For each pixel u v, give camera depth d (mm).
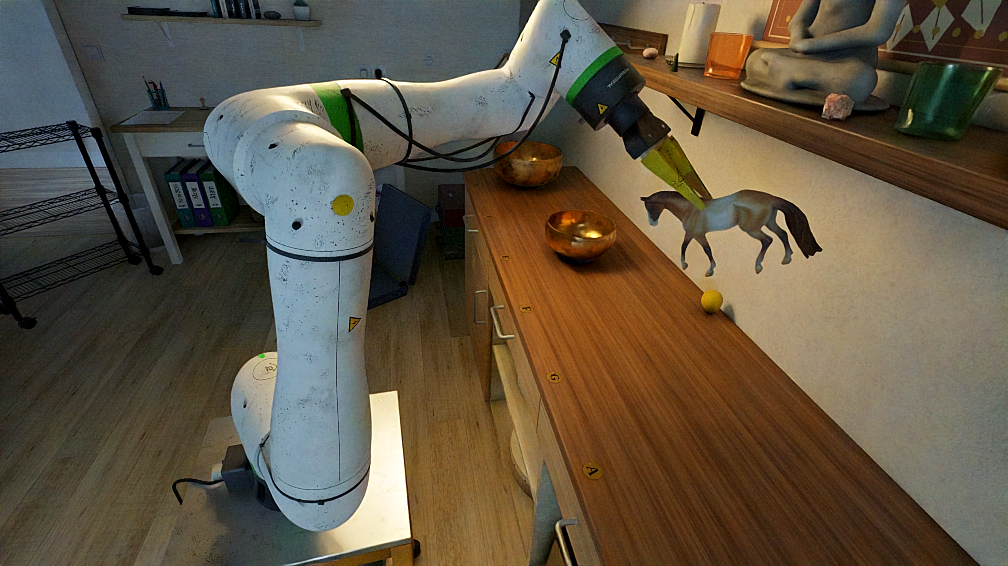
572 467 715
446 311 2406
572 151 2030
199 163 2710
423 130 659
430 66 2788
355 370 540
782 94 646
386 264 2627
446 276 2700
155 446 1639
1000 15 551
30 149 3797
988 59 567
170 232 2591
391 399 1014
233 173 471
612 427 784
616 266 1257
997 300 583
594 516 648
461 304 2466
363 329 533
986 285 593
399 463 878
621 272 1230
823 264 826
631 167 1507
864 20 612
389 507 803
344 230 444
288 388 518
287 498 576
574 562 1198
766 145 938
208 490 815
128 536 1373
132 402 1802
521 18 2711
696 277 1201
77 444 1631
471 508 1497
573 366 909
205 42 2514
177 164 2661
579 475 703
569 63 664
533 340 972
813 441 779
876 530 650
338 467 563
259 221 2783
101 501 1460
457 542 1402
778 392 874
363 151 607
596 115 681
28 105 3642
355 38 2643
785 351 925
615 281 1190
